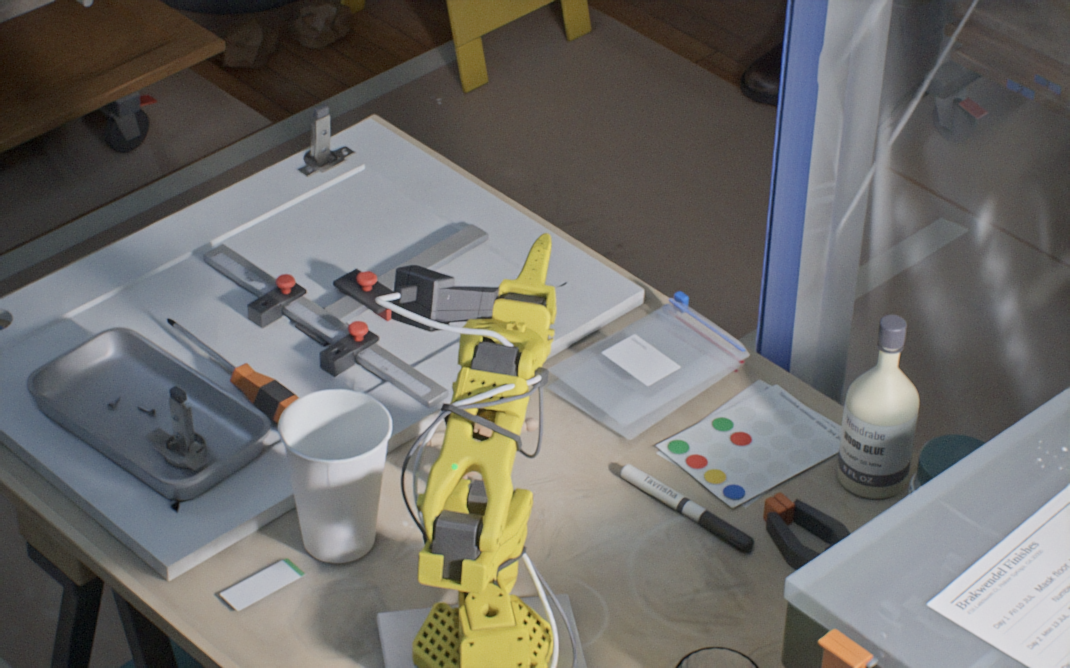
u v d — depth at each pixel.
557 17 4.296
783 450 2.238
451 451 1.889
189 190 3.888
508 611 1.960
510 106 4.085
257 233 2.448
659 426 2.263
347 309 2.340
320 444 2.118
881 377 2.134
